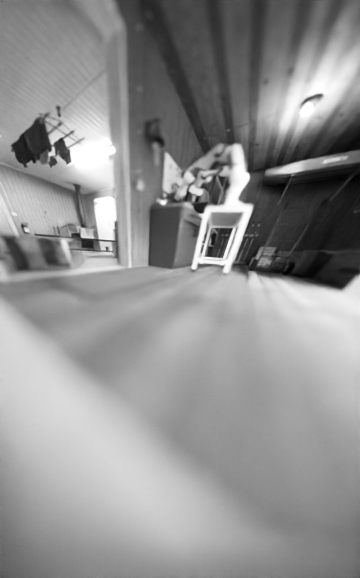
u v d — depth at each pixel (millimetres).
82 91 1342
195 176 2066
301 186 2130
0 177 2840
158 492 133
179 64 1068
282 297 811
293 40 912
